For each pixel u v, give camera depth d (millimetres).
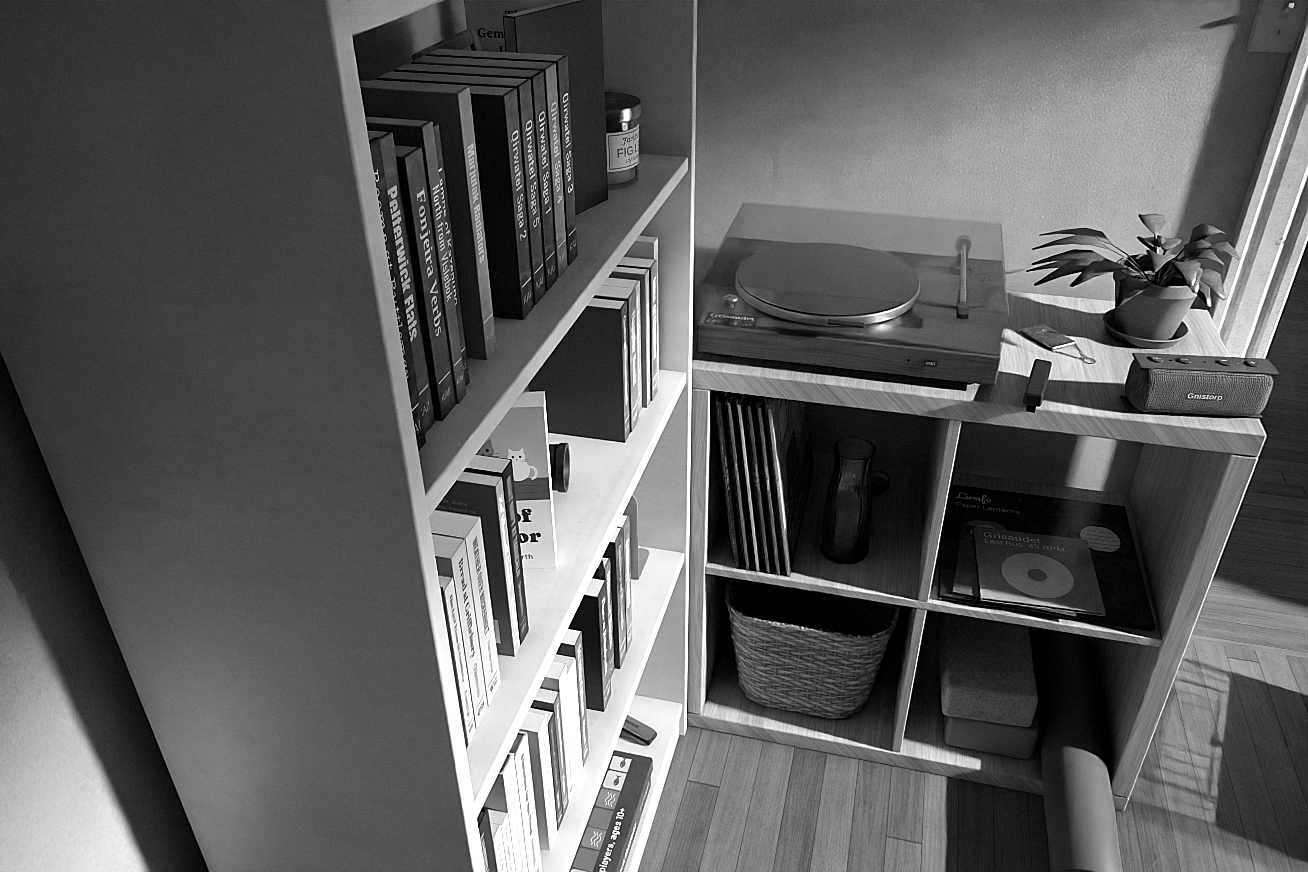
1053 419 1359
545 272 914
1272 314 1603
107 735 823
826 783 1754
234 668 762
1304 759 1792
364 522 644
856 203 1696
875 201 1686
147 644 774
